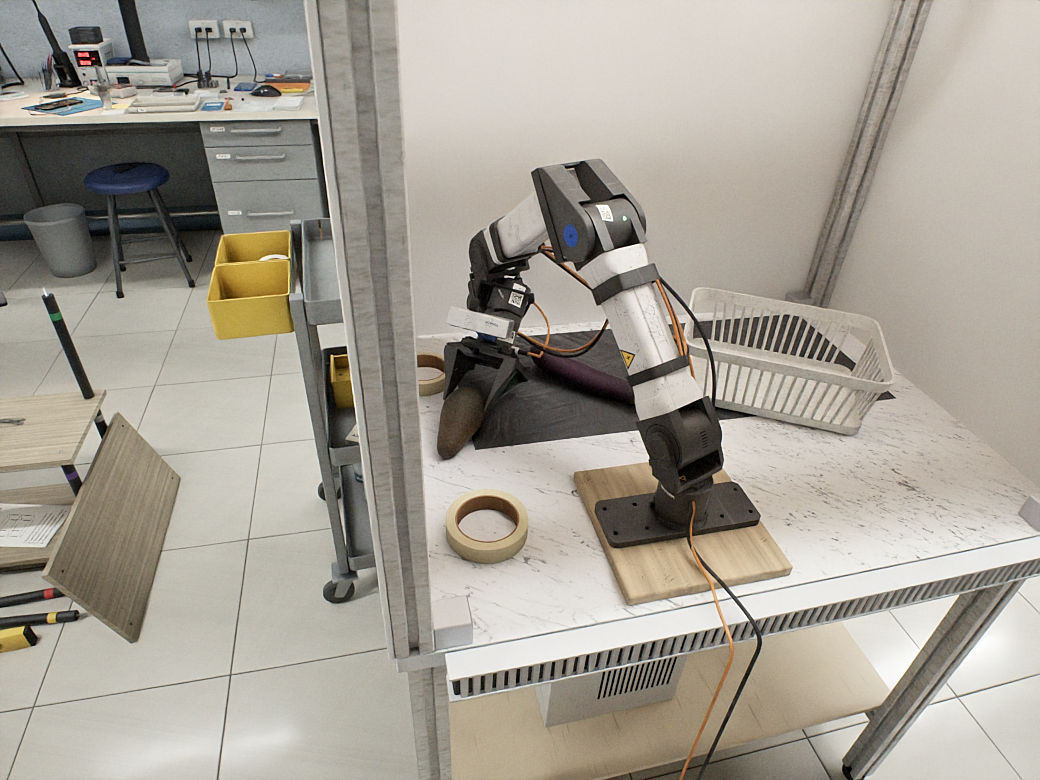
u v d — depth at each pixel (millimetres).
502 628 677
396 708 1374
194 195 3336
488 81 940
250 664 1438
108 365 2372
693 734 1124
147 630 1493
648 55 971
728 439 956
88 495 1495
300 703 1372
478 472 873
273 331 1164
